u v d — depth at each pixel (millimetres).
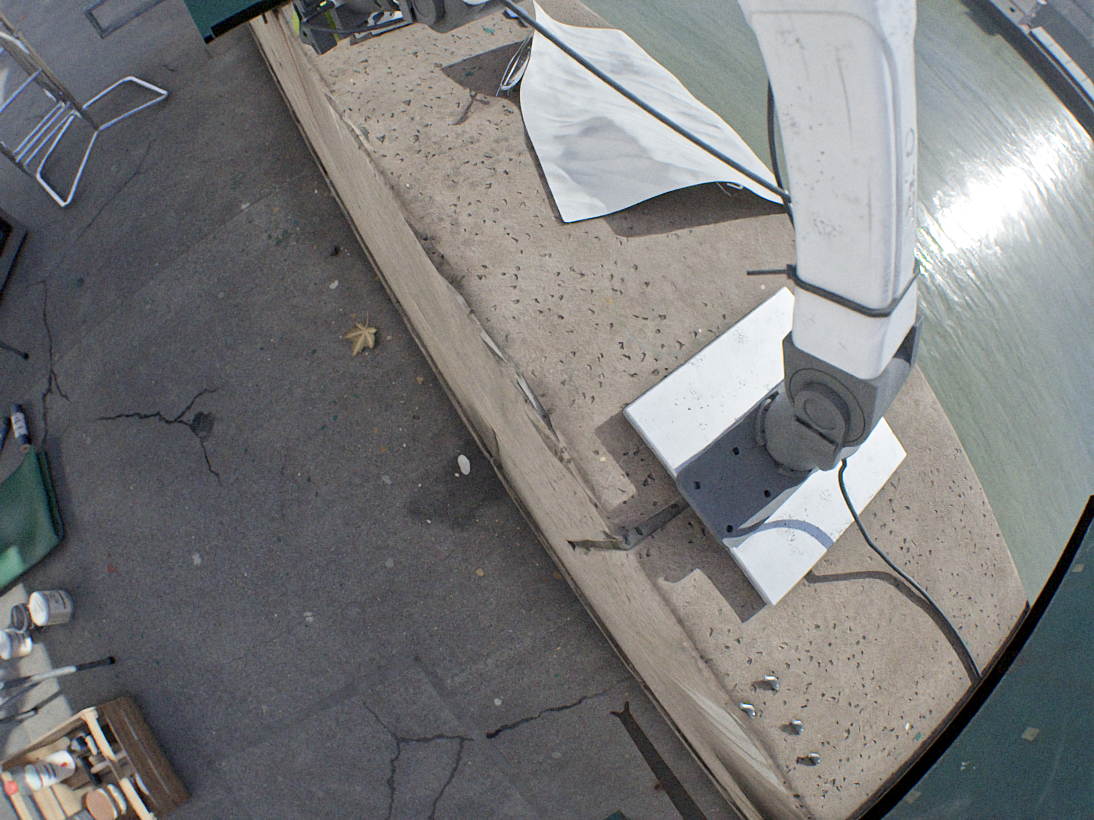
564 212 425
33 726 892
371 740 1060
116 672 1003
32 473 1052
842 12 110
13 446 1119
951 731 321
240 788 971
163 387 1230
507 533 1221
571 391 392
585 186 431
